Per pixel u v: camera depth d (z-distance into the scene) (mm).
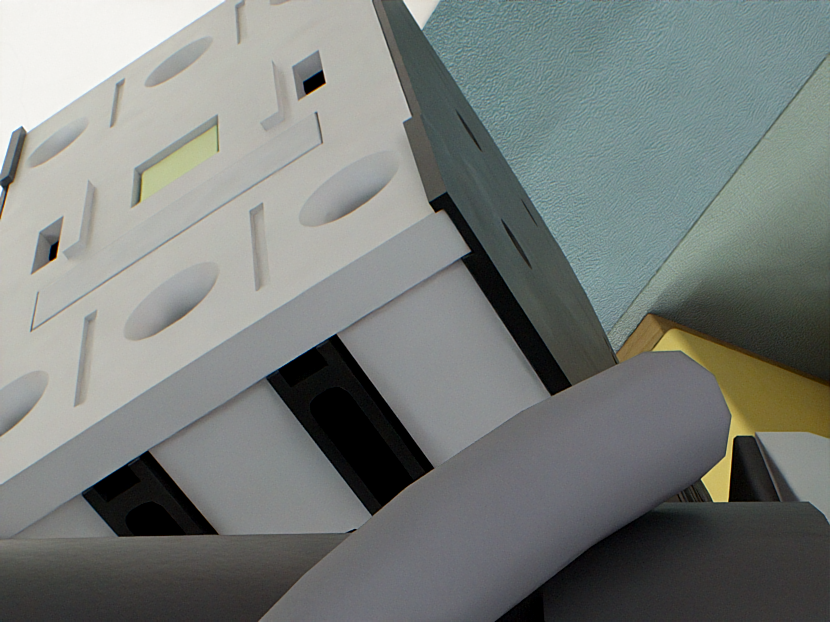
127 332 123
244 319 113
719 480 1027
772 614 68
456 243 111
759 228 1086
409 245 110
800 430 1073
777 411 1073
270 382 114
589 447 67
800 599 68
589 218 1012
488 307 114
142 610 69
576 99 937
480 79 897
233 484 119
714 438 74
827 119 1038
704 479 1036
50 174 165
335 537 76
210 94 155
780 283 1136
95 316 130
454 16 858
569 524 66
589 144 967
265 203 126
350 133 128
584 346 148
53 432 116
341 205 123
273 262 117
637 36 922
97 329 126
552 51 904
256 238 123
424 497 64
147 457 117
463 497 64
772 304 1149
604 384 71
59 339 129
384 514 64
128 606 69
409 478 125
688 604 68
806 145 1047
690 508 76
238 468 118
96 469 115
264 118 138
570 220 1006
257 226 125
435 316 114
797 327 1180
